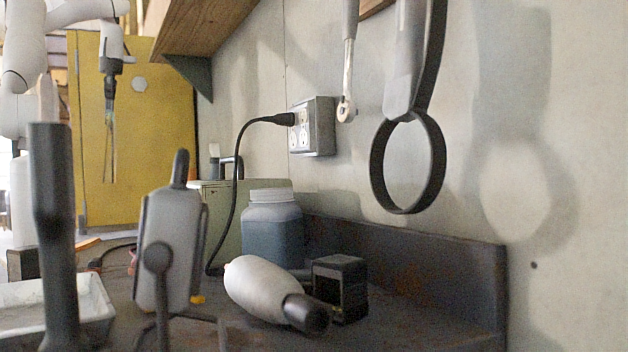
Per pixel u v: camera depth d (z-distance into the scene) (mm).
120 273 763
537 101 399
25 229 813
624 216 335
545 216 398
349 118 587
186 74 1520
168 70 1775
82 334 371
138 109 1725
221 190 722
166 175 1784
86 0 1210
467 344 414
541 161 398
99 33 1649
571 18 364
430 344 413
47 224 337
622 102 331
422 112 460
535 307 411
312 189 848
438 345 410
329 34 754
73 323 361
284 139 967
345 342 427
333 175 767
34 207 331
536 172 404
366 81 657
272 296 445
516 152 423
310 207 860
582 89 360
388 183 619
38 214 332
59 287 352
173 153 1795
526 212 416
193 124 1830
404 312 508
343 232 704
